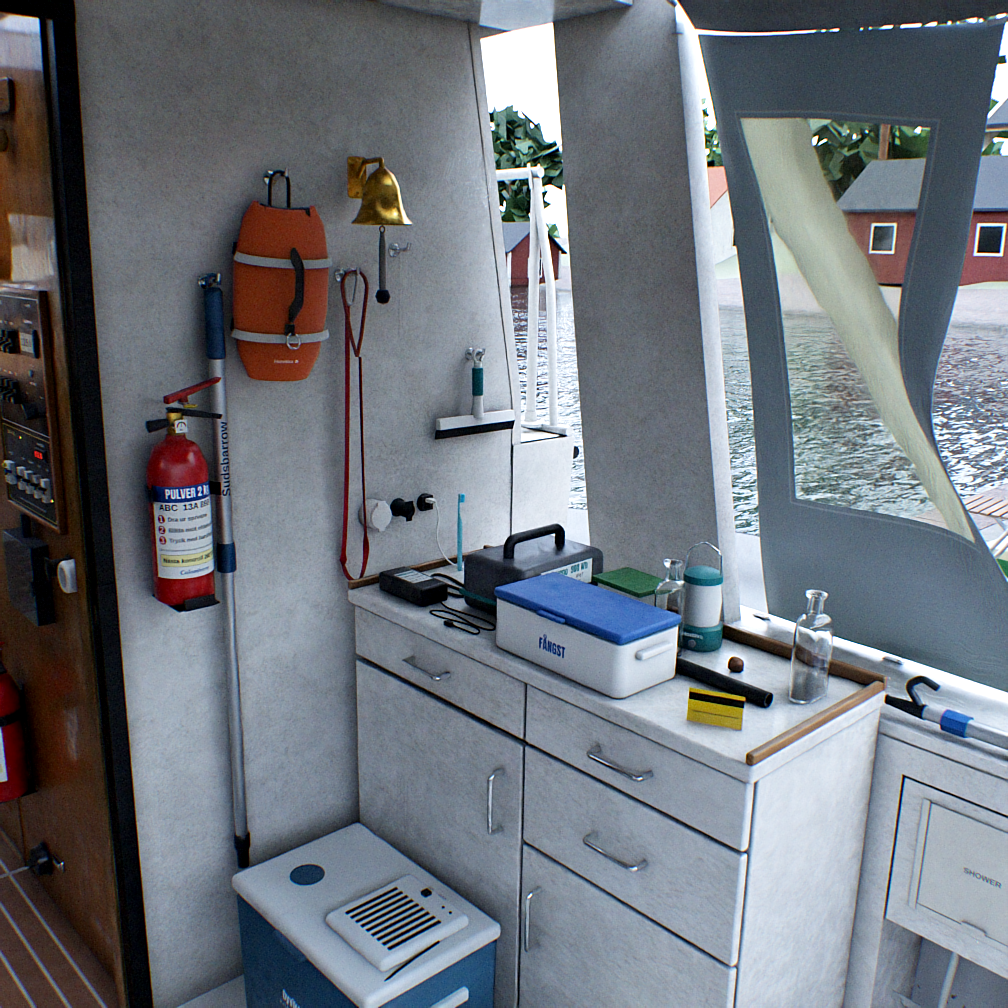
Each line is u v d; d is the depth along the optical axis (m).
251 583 2.039
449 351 2.276
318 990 1.748
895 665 1.938
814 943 1.699
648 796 1.593
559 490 2.607
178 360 1.843
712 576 1.812
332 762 2.271
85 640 1.845
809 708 1.611
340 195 2.008
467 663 1.887
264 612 2.073
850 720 1.610
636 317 2.125
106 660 1.815
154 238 1.769
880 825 1.734
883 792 1.720
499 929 1.828
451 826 2.007
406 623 1.996
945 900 1.657
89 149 1.665
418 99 2.090
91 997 2.127
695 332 2.021
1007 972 1.601
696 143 1.959
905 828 1.699
